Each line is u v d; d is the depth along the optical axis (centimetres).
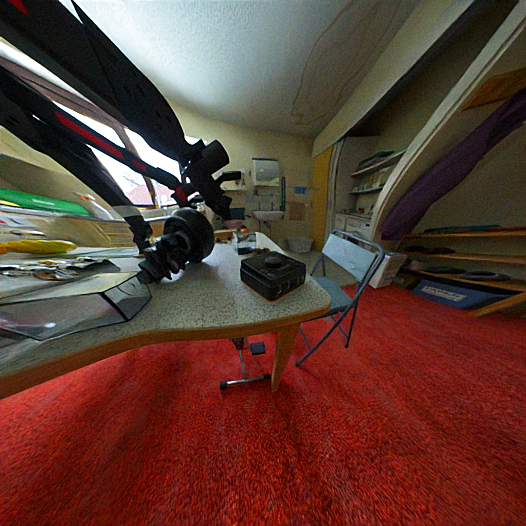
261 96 148.5
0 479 58.7
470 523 50.7
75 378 75.7
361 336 92.0
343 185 199.7
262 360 81.9
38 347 19.7
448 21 113.7
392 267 137.1
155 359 76.6
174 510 46.6
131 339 19.4
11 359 18.9
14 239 129.2
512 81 103.9
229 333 23.5
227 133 182.9
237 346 73.8
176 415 57.3
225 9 115.1
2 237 126.1
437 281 141.1
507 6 141.9
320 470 48.9
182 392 62.7
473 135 105.2
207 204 38.2
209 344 91.6
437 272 129.2
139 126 20.9
